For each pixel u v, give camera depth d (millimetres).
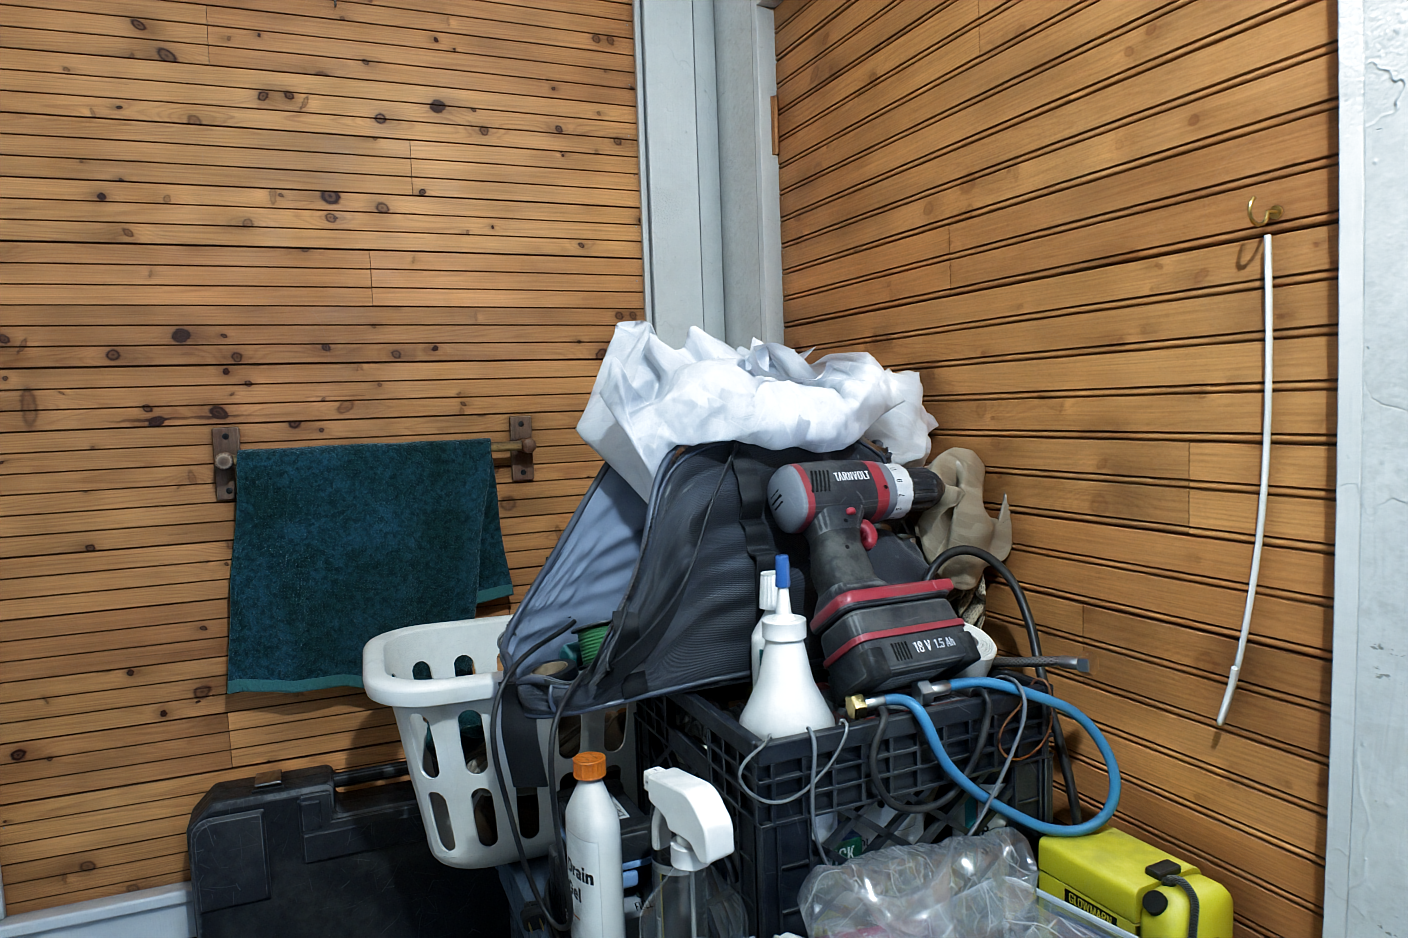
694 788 729
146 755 1359
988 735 887
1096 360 949
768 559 945
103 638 1328
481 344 1532
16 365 1266
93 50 1282
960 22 1105
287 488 1354
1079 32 938
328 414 1440
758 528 967
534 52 1540
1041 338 1019
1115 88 902
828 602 883
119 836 1350
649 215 1632
